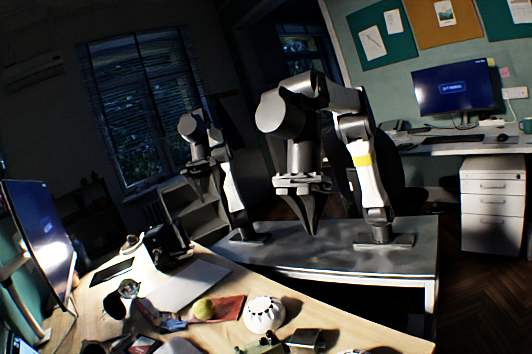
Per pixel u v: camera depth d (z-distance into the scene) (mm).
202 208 2794
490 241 1273
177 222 957
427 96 1703
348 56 2363
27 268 907
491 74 1449
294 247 930
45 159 2262
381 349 388
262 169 4126
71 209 2477
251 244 1061
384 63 2100
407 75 2012
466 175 1284
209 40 3446
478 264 1311
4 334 443
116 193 2811
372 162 639
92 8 2354
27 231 468
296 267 803
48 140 2269
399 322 864
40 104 2162
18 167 2053
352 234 884
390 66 2094
